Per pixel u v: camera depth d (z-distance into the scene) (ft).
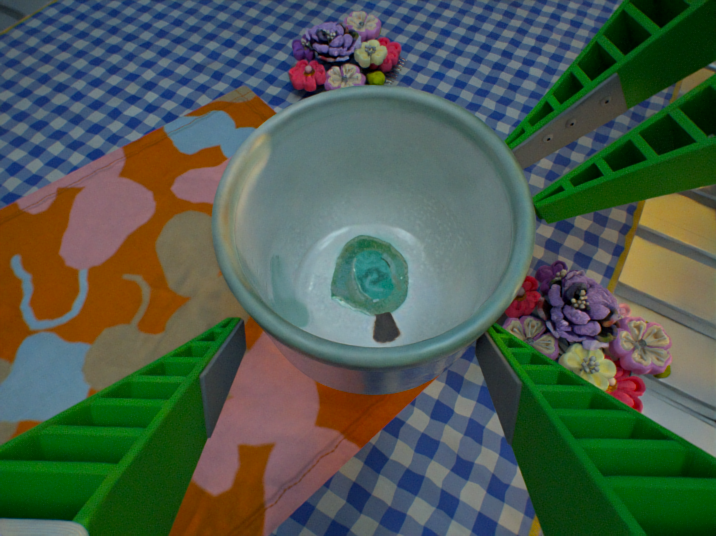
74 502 0.229
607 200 0.398
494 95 1.156
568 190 0.392
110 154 1.024
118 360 0.789
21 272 0.870
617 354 0.745
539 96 1.158
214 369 0.346
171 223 0.932
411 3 1.350
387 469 0.715
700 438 0.752
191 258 0.894
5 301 0.840
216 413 0.353
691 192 1.026
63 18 1.277
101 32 1.249
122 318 0.828
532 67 1.215
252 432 0.735
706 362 0.817
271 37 1.255
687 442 0.250
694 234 0.957
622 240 0.942
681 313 0.871
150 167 1.008
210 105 1.110
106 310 0.833
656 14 0.430
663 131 0.370
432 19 1.313
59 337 0.800
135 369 0.782
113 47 1.218
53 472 0.222
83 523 0.192
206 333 0.392
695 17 0.368
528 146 0.443
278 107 1.115
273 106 1.118
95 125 1.073
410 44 1.253
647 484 0.219
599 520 0.214
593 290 0.766
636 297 0.900
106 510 0.207
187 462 0.303
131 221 0.935
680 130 0.352
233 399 0.760
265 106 1.112
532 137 0.435
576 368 0.733
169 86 1.146
